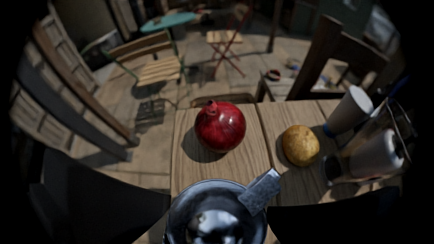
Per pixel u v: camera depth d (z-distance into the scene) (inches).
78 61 45.59
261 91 39.63
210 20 111.27
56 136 33.72
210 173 7.45
